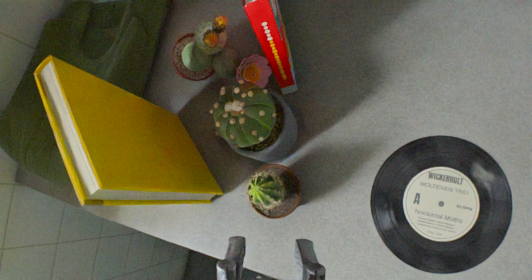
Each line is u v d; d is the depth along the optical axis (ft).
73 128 0.867
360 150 1.335
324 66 1.432
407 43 1.322
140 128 1.184
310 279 0.574
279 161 1.446
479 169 1.169
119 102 1.163
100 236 2.964
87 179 0.826
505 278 1.090
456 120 1.223
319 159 1.387
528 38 1.153
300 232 1.375
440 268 1.173
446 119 1.236
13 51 1.861
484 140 1.178
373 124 1.331
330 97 1.406
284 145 1.264
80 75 1.025
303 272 0.629
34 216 2.248
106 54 1.784
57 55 1.822
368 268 1.266
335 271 1.307
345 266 1.297
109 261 3.143
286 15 1.526
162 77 1.725
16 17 1.821
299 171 1.410
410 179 1.252
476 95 1.206
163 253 4.099
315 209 1.366
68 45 1.862
